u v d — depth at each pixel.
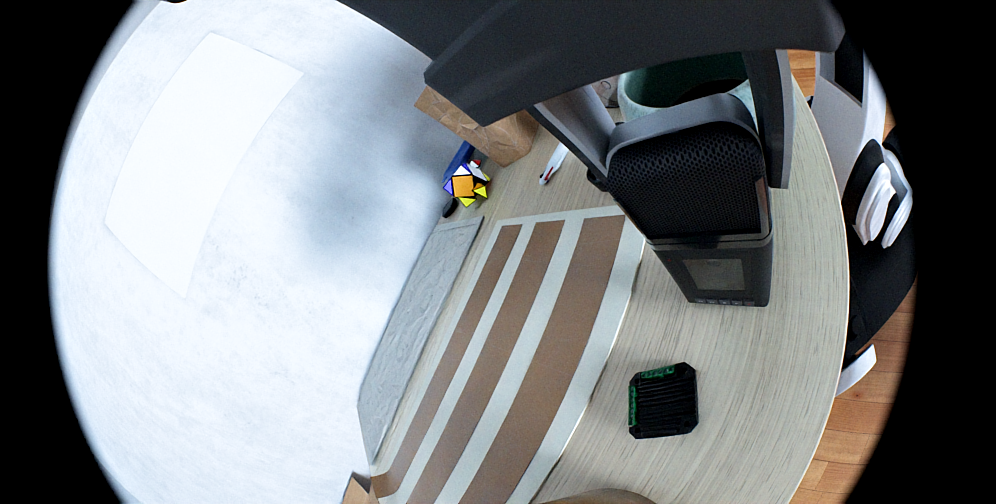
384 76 0.640
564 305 0.226
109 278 0.207
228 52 0.374
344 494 0.608
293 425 0.553
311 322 0.594
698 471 0.082
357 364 0.654
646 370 0.144
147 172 0.293
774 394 0.068
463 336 0.332
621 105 0.136
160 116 0.282
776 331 0.082
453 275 0.435
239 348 0.489
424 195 0.728
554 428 0.173
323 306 0.610
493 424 0.221
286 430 0.540
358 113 0.619
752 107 0.062
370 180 0.654
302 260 0.580
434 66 0.056
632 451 0.121
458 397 0.281
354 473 0.633
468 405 0.260
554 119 0.074
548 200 0.324
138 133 0.234
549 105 0.071
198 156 0.398
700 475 0.079
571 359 0.193
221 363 0.456
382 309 0.686
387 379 0.470
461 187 0.479
